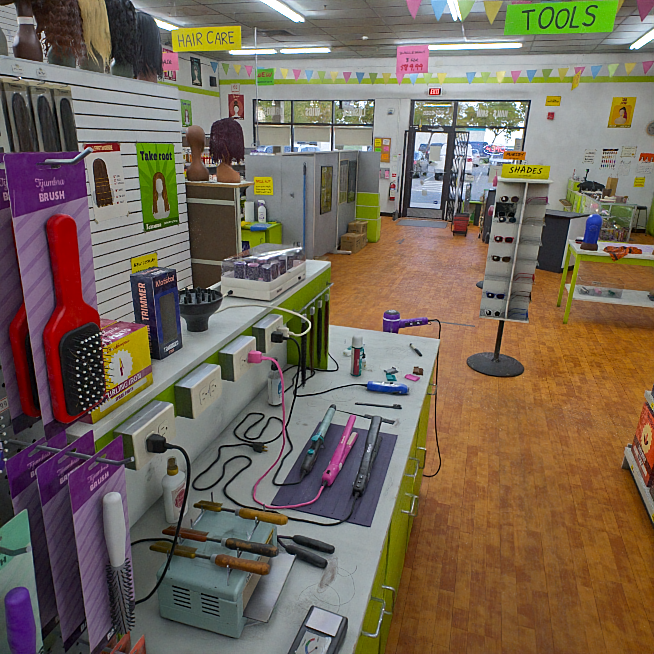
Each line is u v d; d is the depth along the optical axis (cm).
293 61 1234.5
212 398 108.0
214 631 96.5
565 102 1094.3
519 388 397.5
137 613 101.5
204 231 414.1
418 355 227.8
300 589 107.9
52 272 53.5
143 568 112.1
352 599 105.9
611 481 289.8
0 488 67.2
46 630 74.4
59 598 68.6
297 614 102.2
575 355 463.0
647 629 201.3
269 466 148.1
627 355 466.0
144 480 126.5
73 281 54.9
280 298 150.0
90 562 65.9
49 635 78.9
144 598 97.6
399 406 181.4
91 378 60.1
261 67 1182.5
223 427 165.5
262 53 1159.8
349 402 185.4
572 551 239.0
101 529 66.8
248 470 146.0
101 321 93.1
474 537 246.0
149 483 128.8
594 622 203.7
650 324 549.5
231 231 406.7
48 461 61.7
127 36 331.2
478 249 915.6
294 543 120.1
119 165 328.6
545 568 229.0
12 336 55.1
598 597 215.0
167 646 95.1
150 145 355.6
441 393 386.4
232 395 168.9
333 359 219.5
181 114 1170.1
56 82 275.9
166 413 91.7
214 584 93.2
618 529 253.6
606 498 275.7
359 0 699.3
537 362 446.0
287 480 141.6
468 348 472.5
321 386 196.9
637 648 193.5
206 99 1261.7
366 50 1088.4
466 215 1060.7
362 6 729.6
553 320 554.1
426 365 217.8
